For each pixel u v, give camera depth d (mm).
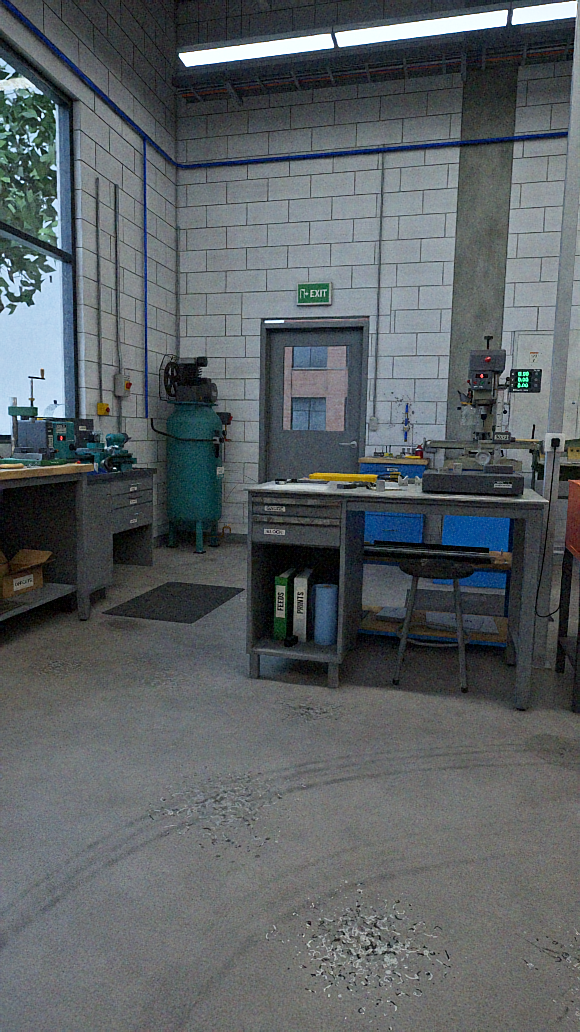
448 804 1945
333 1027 1207
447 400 5795
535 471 5180
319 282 5849
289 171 5857
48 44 4145
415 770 2139
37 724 2413
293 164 5834
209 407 6028
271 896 1545
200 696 2698
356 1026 1210
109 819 1836
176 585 4575
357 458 6104
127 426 5460
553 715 2584
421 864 1671
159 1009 1237
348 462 6130
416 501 2611
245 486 6305
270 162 5883
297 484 3026
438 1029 1208
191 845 1728
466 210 5524
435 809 1918
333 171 5758
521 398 5578
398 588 4663
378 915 1491
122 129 5137
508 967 1352
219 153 5990
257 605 2944
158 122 5731
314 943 1405
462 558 3262
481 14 4338
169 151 5954
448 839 1777
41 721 2438
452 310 5646
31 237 4219
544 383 5519
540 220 5385
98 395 4996
